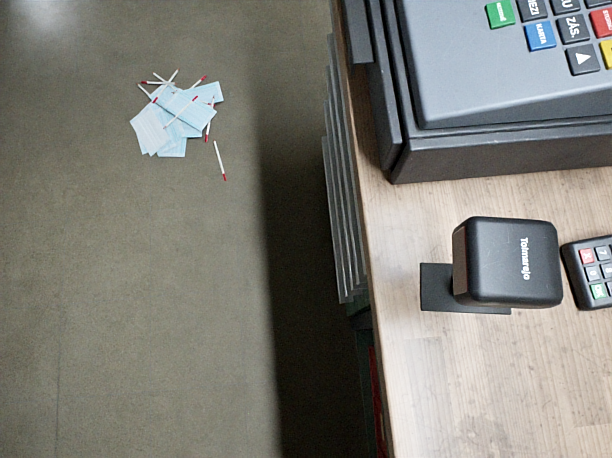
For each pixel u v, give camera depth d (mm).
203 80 1611
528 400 457
